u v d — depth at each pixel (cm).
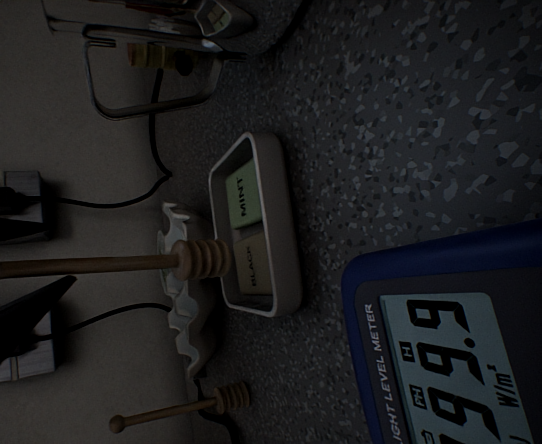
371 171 11.6
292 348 18.4
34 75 56.0
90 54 59.4
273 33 14.8
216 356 33.5
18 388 47.4
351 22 11.8
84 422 48.8
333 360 14.9
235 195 21.0
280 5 13.5
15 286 49.6
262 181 16.0
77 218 53.7
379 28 10.7
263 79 18.2
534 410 5.1
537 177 7.3
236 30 14.4
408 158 10.2
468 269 5.7
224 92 23.8
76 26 13.5
